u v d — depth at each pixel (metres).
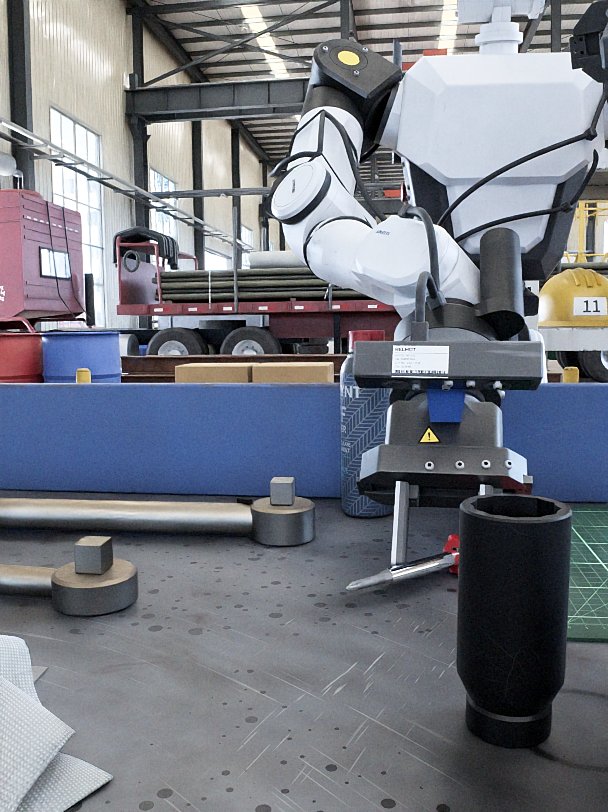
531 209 0.929
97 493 0.765
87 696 0.340
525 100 0.877
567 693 0.336
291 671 0.364
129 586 0.448
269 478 0.737
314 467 0.729
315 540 0.589
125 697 0.339
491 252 0.582
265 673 0.362
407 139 0.929
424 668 0.365
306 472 0.731
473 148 0.901
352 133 0.905
